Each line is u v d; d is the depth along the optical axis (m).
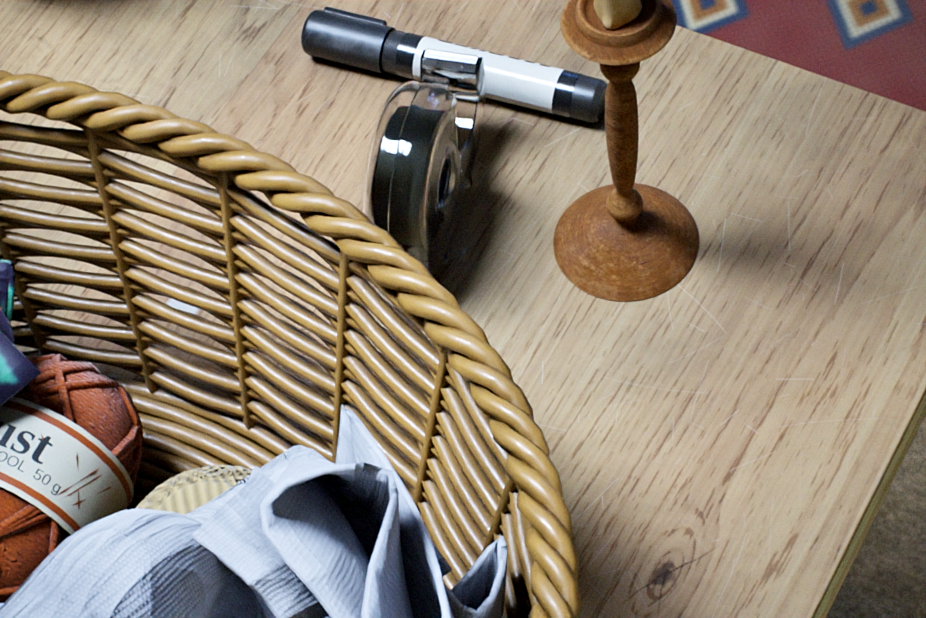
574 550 0.569
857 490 0.740
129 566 0.491
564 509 0.576
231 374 0.792
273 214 0.664
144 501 0.685
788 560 0.726
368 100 0.864
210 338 0.803
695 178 0.826
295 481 0.528
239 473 0.685
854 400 0.761
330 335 0.686
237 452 0.761
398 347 0.656
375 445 0.575
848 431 0.754
